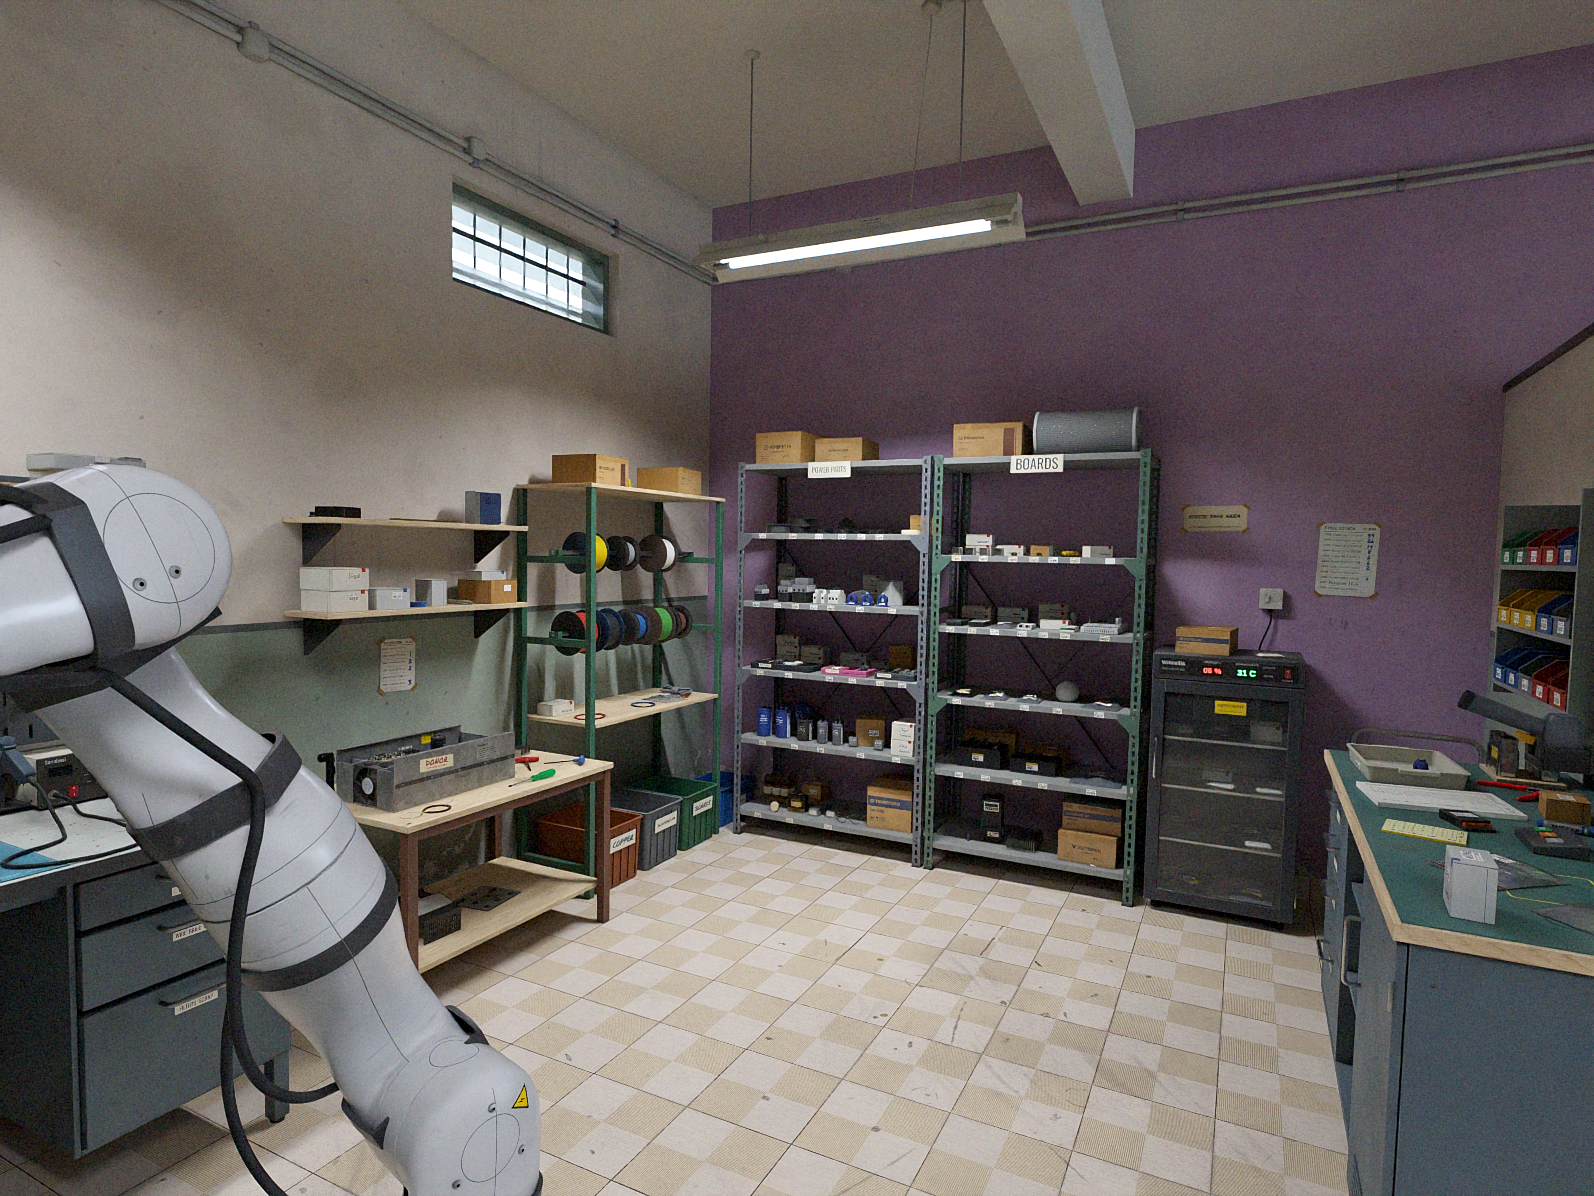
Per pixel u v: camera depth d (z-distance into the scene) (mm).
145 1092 1886
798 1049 2569
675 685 4838
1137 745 3627
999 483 4298
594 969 3035
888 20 3184
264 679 2806
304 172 2851
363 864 527
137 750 467
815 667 4392
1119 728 4097
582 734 4173
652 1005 2802
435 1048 607
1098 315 4059
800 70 3525
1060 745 4221
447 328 3379
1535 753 1602
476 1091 571
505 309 3634
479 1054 603
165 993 1913
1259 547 3804
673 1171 2055
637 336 4411
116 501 410
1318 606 3715
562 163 3891
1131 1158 2129
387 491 3176
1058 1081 2436
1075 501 4141
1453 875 1475
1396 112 3519
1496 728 3310
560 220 3895
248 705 2765
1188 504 3920
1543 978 1377
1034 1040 2641
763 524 4900
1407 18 3116
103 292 2371
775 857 4184
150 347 2477
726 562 5019
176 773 473
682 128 4027
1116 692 4096
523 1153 597
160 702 482
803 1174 2053
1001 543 4307
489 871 3501
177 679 497
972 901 3695
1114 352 4035
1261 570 3805
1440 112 3455
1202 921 3535
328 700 3006
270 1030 2127
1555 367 2847
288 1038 2168
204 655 2641
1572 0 3000
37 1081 1848
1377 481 3602
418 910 2885
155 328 2486
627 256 4315
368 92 3012
